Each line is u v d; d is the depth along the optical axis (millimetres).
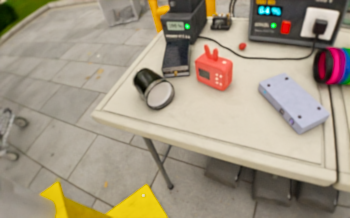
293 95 409
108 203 1061
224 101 464
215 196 999
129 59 2026
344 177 302
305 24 482
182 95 501
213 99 474
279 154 356
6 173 1300
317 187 832
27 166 1317
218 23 664
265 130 394
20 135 1552
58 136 1466
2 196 286
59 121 1579
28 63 2502
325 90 435
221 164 1000
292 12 481
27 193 359
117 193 1093
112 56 2132
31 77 2203
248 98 458
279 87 431
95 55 2224
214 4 1358
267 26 540
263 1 490
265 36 567
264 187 884
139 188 1094
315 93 434
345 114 386
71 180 1191
